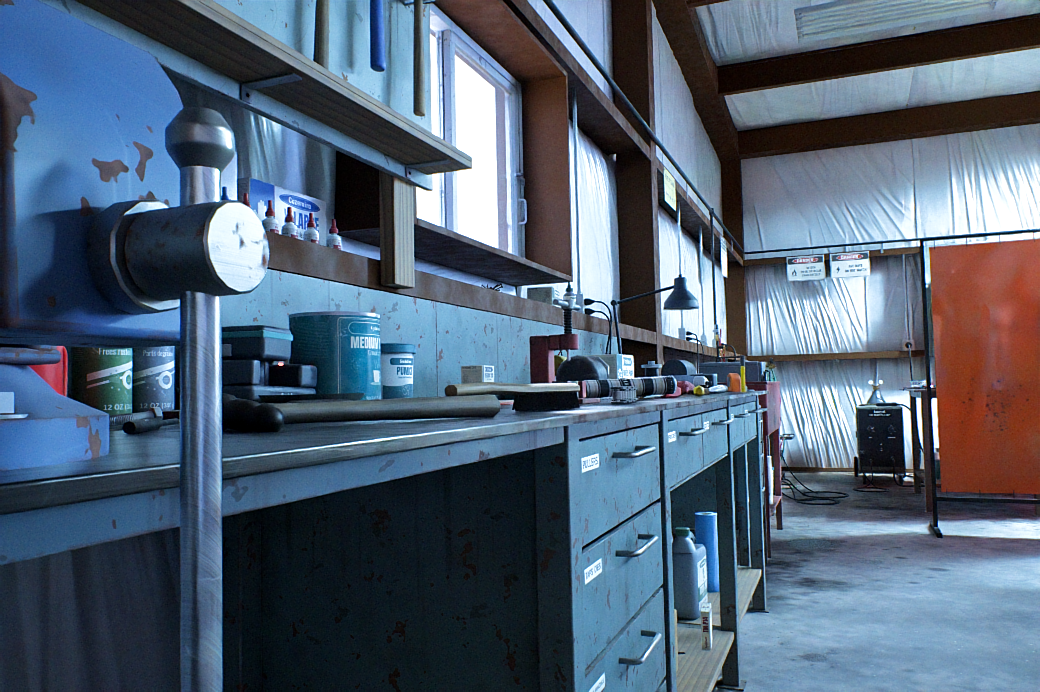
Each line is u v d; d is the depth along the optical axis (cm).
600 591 119.0
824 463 841.1
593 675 114.1
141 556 141.1
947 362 500.7
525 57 293.0
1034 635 294.3
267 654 127.7
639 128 451.5
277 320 144.4
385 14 174.2
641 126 451.1
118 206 33.1
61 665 125.5
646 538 140.7
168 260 31.5
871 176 833.2
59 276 31.6
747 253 854.1
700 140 754.3
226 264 31.7
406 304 187.6
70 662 126.8
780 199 865.6
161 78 40.2
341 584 123.1
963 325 498.1
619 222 453.5
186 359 32.2
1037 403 481.4
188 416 32.1
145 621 141.2
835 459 836.3
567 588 104.6
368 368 136.7
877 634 299.5
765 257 872.1
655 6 585.4
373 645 120.6
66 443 39.8
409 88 182.7
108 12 105.6
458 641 115.5
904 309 816.4
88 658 130.3
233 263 32.0
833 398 838.1
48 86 32.7
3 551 35.1
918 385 663.8
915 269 815.5
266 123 176.3
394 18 177.7
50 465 38.5
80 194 32.8
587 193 404.2
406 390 152.5
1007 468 486.3
